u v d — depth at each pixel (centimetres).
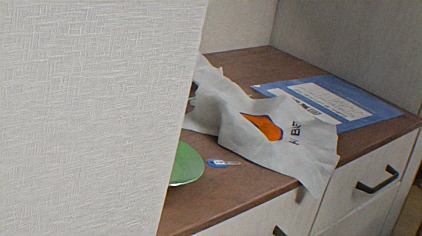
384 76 129.9
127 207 64.1
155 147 62.5
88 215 60.8
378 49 129.7
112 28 51.5
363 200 117.3
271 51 149.2
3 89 47.5
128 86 55.9
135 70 55.6
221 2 135.2
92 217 61.3
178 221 76.8
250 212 85.1
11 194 53.1
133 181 62.8
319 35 141.7
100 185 59.8
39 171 53.9
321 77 136.4
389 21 125.8
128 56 54.2
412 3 120.0
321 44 141.8
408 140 121.7
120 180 61.4
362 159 106.3
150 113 59.6
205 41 137.8
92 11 49.3
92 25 50.0
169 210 78.9
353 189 110.0
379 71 130.7
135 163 61.6
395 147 117.2
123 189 62.3
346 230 118.0
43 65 48.8
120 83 55.1
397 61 126.4
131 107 57.5
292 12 146.3
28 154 52.2
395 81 127.8
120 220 64.4
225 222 81.7
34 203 55.3
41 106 50.6
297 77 134.1
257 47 150.3
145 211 66.5
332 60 140.3
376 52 130.3
